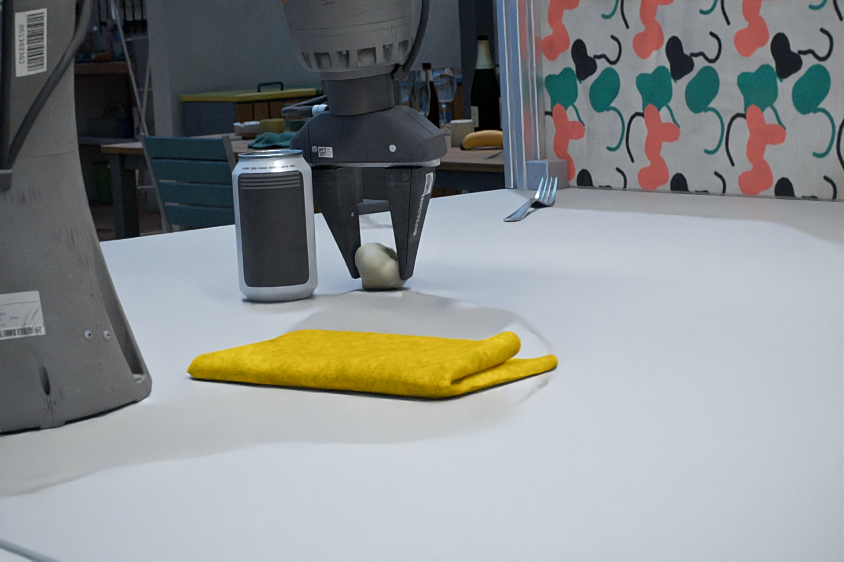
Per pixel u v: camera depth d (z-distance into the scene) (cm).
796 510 89.3
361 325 148.5
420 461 102.9
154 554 87.7
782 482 94.5
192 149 509.0
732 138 226.1
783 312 144.0
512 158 250.4
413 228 163.0
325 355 125.0
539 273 171.6
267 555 86.6
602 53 240.7
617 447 103.7
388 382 119.8
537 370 124.7
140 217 1156.8
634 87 237.2
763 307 146.8
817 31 214.6
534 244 192.3
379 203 230.4
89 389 118.8
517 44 246.5
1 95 115.2
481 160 487.0
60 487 101.5
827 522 87.0
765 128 222.1
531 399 117.4
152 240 214.0
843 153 213.9
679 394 116.5
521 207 219.6
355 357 122.5
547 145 250.5
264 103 833.5
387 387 119.9
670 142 233.7
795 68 217.6
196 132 853.7
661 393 117.1
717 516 89.0
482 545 86.3
